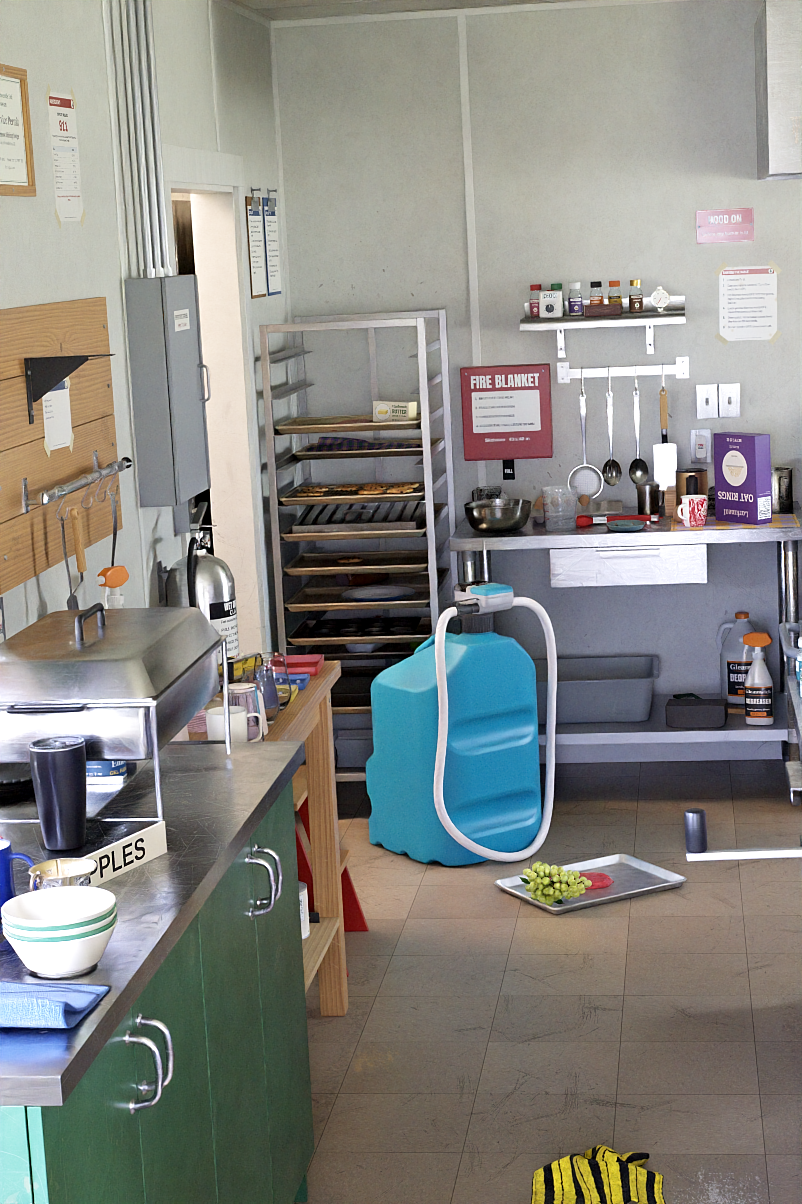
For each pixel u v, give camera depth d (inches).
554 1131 176.86
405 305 291.05
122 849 128.55
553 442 291.64
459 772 250.02
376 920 233.90
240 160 261.72
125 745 136.10
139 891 124.94
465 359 291.25
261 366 274.62
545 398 287.23
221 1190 133.74
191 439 217.30
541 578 295.00
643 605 293.84
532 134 285.09
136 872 128.79
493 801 253.63
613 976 212.64
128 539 206.99
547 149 285.17
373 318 288.35
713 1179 166.53
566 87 283.51
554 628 295.95
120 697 135.27
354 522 271.38
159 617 150.56
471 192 287.21
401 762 254.53
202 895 126.40
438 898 240.52
